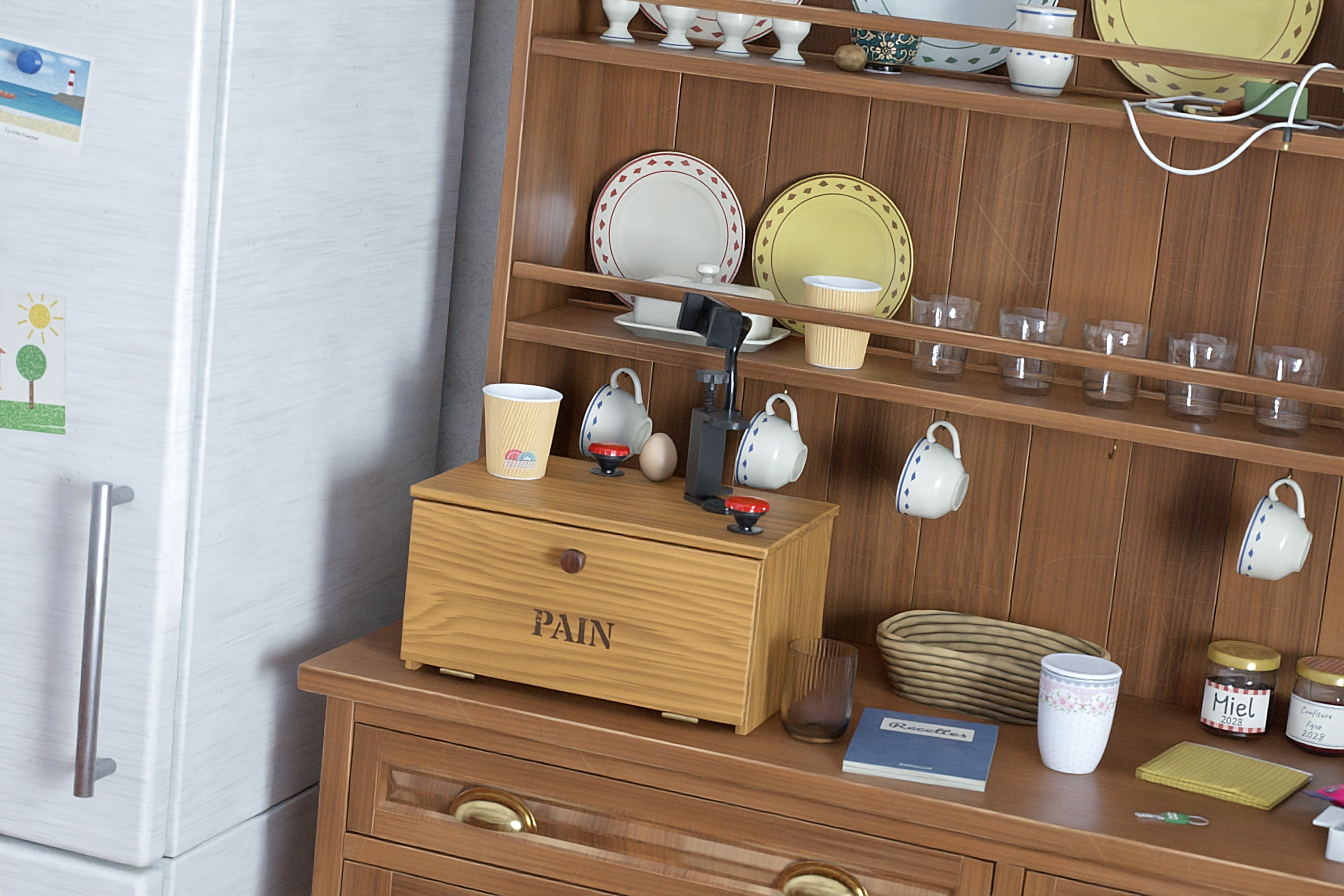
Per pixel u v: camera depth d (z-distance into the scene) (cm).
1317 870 296.1
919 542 360.0
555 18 349.2
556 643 325.5
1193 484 346.1
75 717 325.0
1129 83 341.9
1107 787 316.3
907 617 351.0
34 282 318.7
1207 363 343.4
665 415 369.1
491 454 337.4
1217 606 347.2
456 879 331.2
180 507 319.1
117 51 310.8
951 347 354.3
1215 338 342.6
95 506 312.8
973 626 352.8
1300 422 335.5
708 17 356.5
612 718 323.0
